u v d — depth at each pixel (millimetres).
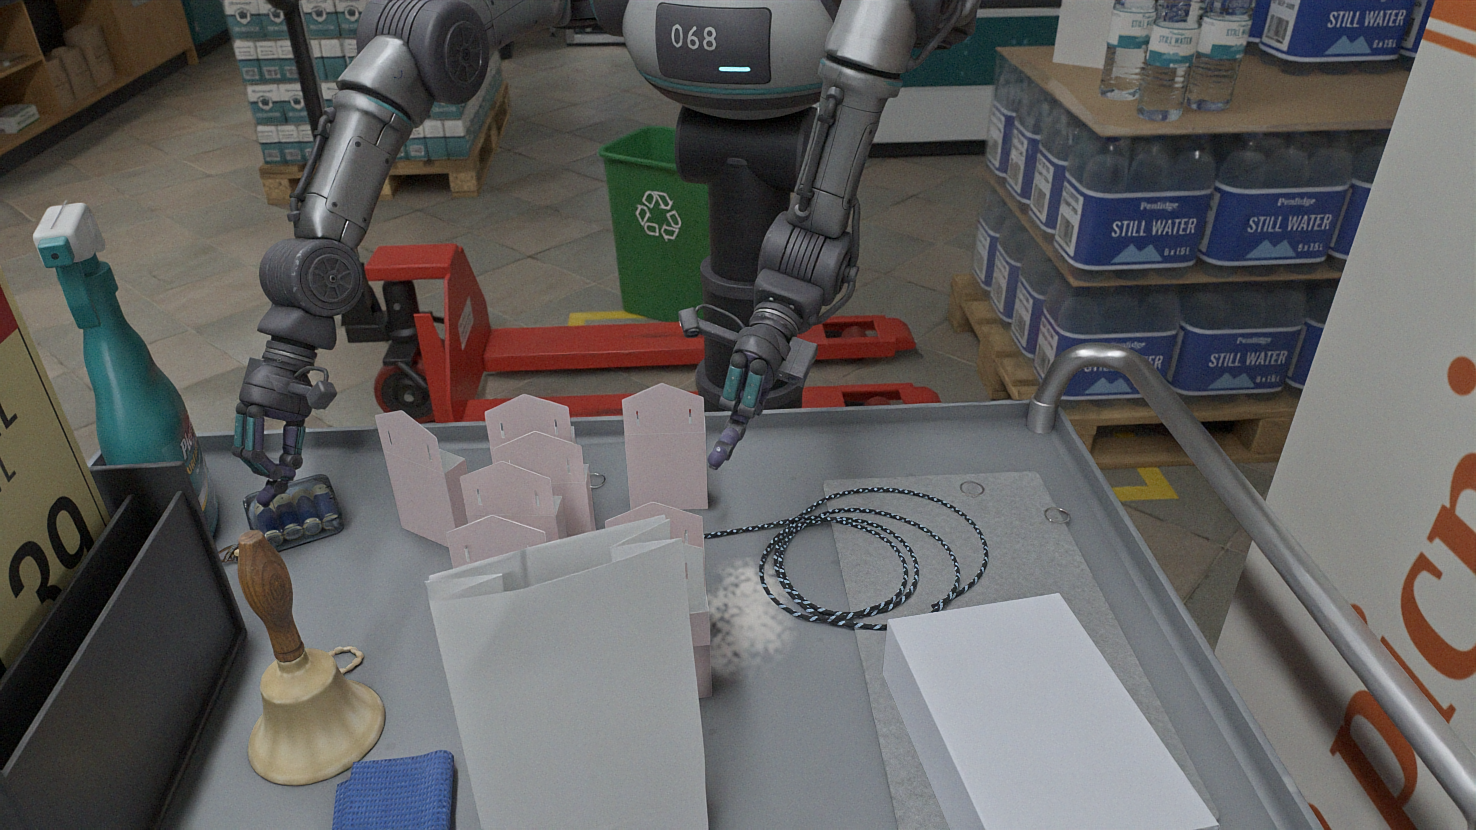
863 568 770
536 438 721
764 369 722
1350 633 592
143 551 597
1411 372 663
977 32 3987
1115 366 883
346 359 2836
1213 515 2208
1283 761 829
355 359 2835
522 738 497
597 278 3279
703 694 665
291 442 807
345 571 777
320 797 605
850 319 2829
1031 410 928
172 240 3582
